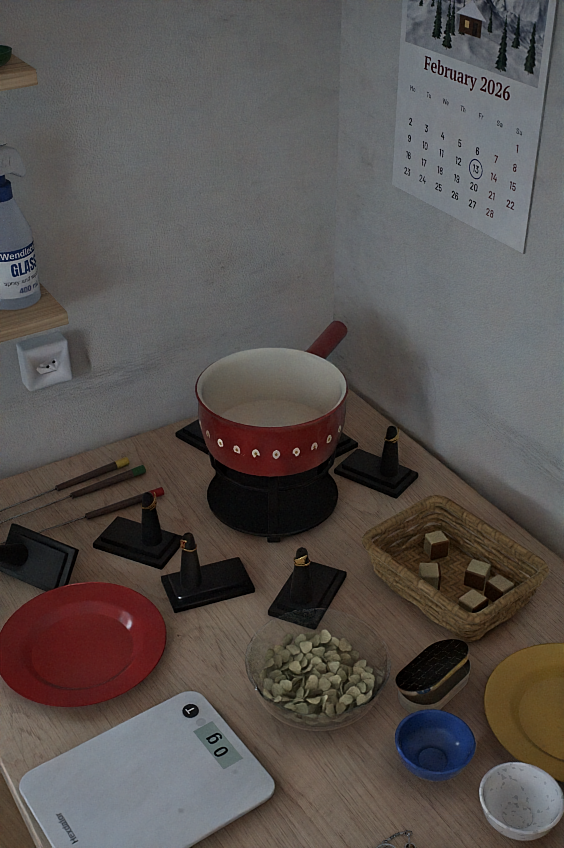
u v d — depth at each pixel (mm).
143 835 991
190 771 1054
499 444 1423
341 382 1354
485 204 1289
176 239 1477
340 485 1481
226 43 1367
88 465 1523
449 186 1340
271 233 1560
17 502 1451
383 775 1070
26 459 1526
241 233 1531
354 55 1441
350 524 1409
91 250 1413
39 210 1344
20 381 1455
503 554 1297
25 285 1275
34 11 1215
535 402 1330
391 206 1474
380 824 1021
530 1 1122
